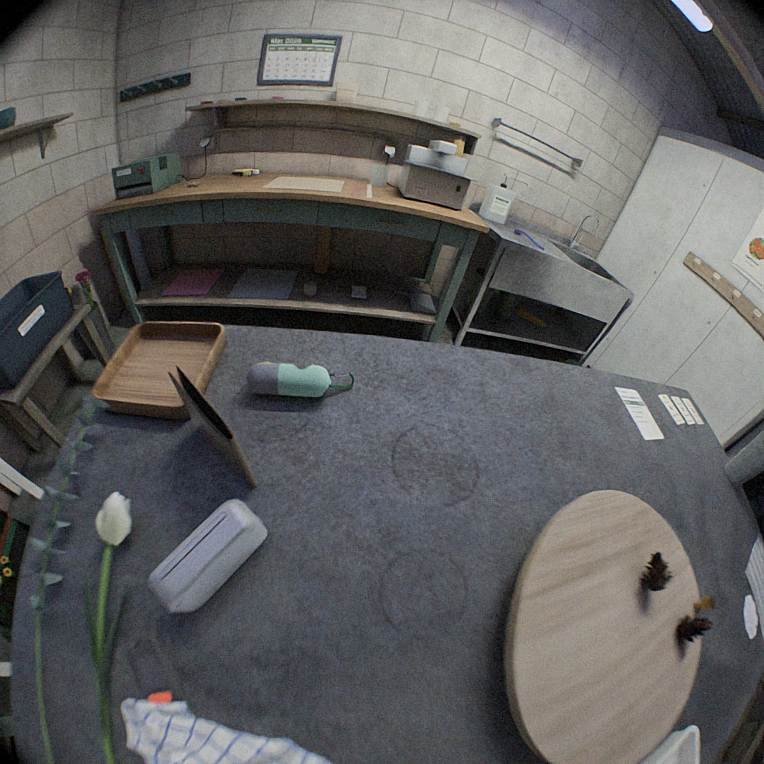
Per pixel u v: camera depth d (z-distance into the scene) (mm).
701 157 795
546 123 1213
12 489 549
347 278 1934
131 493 217
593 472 373
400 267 2098
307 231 1790
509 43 803
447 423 377
